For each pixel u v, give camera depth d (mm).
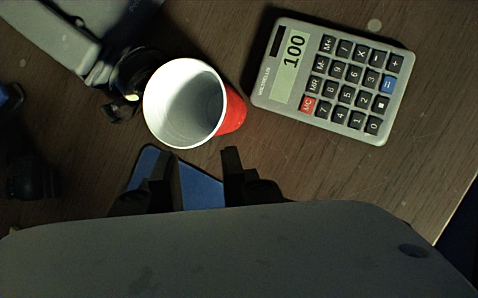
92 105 490
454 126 354
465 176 350
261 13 417
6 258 72
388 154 374
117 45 454
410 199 367
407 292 54
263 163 416
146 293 56
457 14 352
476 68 347
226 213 89
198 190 436
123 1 443
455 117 353
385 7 374
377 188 377
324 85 379
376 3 377
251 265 62
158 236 76
